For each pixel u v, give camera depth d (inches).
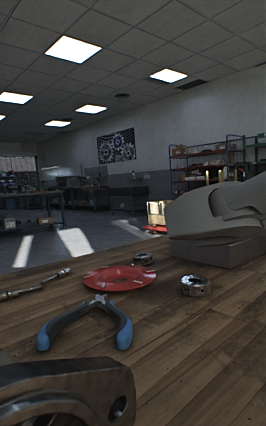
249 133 187.97
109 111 273.91
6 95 208.33
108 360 4.75
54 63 158.60
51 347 9.47
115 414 4.66
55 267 18.69
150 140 258.71
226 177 180.97
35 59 152.50
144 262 17.97
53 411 3.41
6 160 196.56
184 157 232.38
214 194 14.51
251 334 9.59
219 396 6.99
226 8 116.26
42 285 15.43
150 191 269.68
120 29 127.15
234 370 7.88
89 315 11.63
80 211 330.48
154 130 252.90
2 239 178.44
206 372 7.86
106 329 10.44
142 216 253.88
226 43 146.32
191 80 198.83
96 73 176.40
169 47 147.06
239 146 194.77
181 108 226.61
